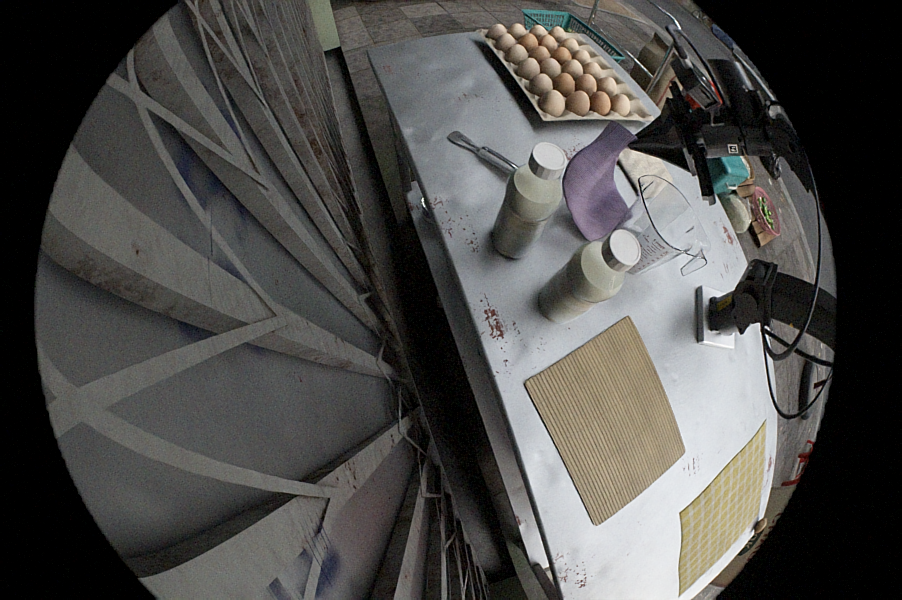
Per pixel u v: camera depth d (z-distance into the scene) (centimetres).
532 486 35.5
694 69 15.3
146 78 7.0
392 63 51.7
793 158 10.4
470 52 52.4
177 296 9.4
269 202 21.9
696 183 45.5
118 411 6.3
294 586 10.9
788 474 85.1
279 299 25.5
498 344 39.5
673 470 34.7
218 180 18.0
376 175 145.6
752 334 38.8
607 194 38.8
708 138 21.2
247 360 17.3
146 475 6.4
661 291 40.7
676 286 40.9
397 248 136.9
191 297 10.0
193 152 14.7
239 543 7.2
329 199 57.2
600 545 32.8
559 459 36.1
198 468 7.1
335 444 26.9
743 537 27.7
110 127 5.9
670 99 24.0
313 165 47.0
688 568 28.9
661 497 33.9
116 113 6.0
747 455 33.5
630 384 37.6
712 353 38.4
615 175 45.2
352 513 23.5
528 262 41.8
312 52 83.5
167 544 5.4
